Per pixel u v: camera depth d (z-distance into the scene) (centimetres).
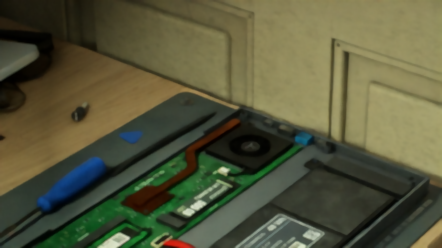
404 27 116.6
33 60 121.6
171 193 104.0
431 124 120.4
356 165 109.2
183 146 111.0
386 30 117.9
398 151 124.2
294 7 123.1
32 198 104.9
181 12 134.0
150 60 139.0
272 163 109.6
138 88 123.5
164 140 113.4
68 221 99.9
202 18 132.6
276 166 109.4
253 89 131.1
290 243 98.2
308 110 127.9
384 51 119.1
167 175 107.0
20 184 106.7
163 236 98.5
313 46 123.8
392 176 109.0
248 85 131.6
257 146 111.6
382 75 122.1
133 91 122.9
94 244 97.2
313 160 109.6
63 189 103.4
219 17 131.2
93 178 106.1
